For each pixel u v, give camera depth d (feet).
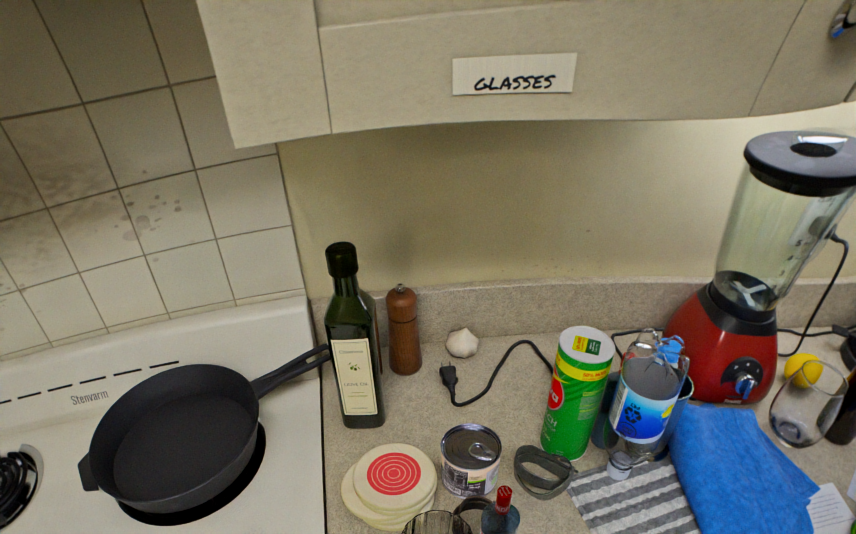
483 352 2.845
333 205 2.262
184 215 2.180
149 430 2.645
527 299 2.707
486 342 2.887
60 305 2.448
